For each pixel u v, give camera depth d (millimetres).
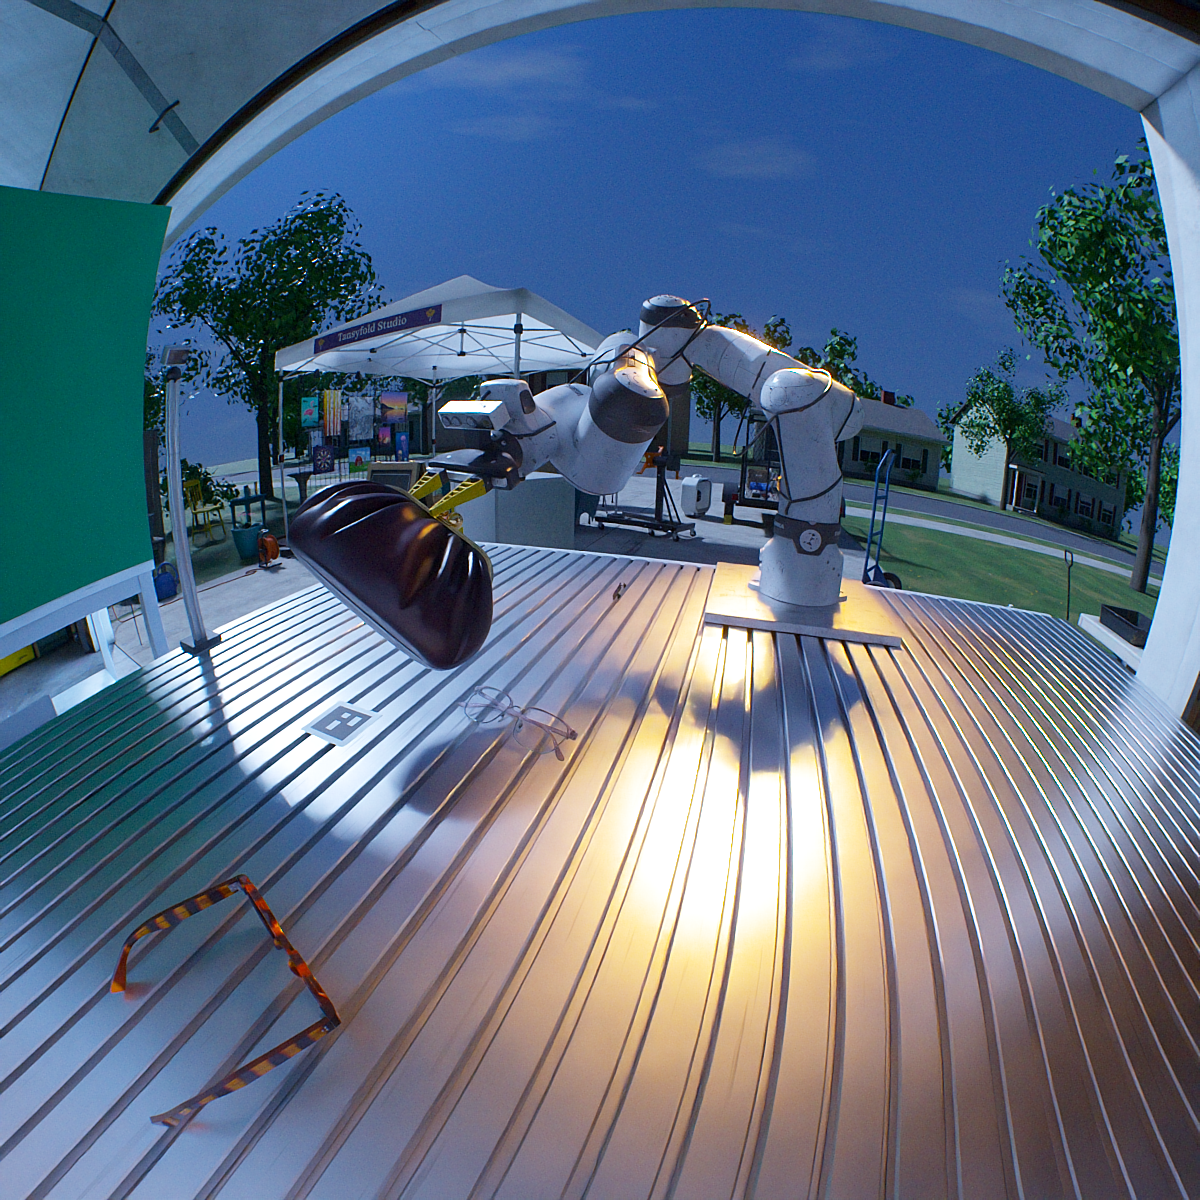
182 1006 112
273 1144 62
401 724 443
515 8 355
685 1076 147
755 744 434
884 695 513
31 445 393
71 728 295
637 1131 115
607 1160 98
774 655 648
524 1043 166
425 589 406
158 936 150
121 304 509
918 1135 73
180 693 428
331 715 442
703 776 408
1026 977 138
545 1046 165
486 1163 90
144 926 130
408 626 395
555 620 718
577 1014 195
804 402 620
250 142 566
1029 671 547
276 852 261
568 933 242
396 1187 68
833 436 669
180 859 218
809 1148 89
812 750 420
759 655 621
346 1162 70
